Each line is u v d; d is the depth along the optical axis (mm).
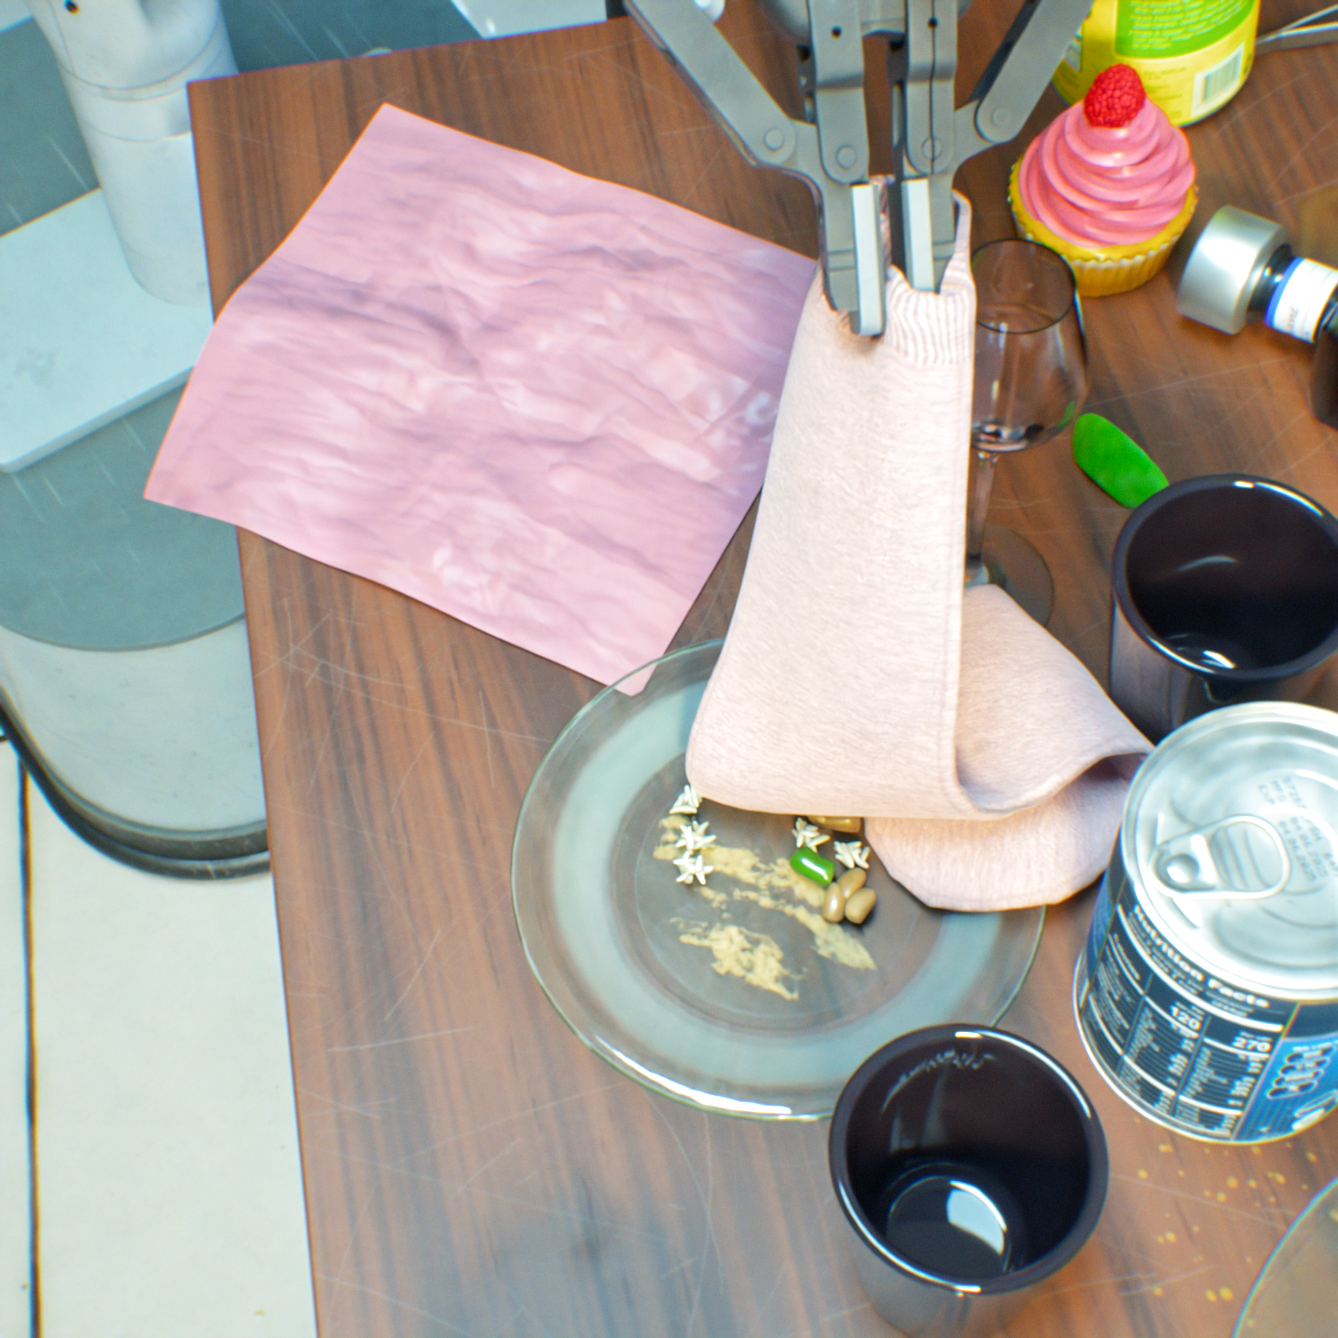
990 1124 703
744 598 750
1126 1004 705
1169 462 864
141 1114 1550
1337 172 925
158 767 1503
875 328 639
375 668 833
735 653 758
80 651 1386
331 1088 760
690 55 621
